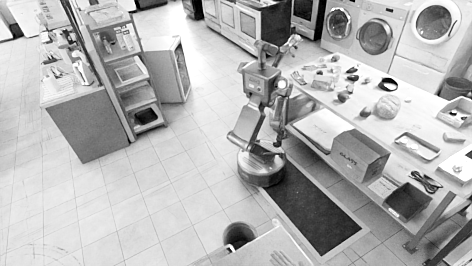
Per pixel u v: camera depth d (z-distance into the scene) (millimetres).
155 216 2692
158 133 3654
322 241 2328
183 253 2381
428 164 1763
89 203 2897
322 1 4752
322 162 2982
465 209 2342
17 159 3558
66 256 2475
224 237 2196
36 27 7102
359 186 2468
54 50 3853
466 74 3650
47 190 3098
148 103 3395
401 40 3645
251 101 2305
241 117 2374
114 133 3321
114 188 3016
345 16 4204
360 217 2458
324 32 4768
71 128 3032
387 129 2040
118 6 3136
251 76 2156
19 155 3615
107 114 3137
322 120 3152
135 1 8127
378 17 3786
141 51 2987
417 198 2282
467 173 1623
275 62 2483
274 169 2651
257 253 1398
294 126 3162
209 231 2511
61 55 3385
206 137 3492
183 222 2609
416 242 2109
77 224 2717
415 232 2105
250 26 5007
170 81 3892
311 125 3105
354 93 2419
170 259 2353
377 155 2327
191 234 2507
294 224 2472
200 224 2574
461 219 2348
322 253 2253
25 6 6759
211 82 4503
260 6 4301
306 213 2539
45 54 3774
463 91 3219
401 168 2568
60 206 2908
